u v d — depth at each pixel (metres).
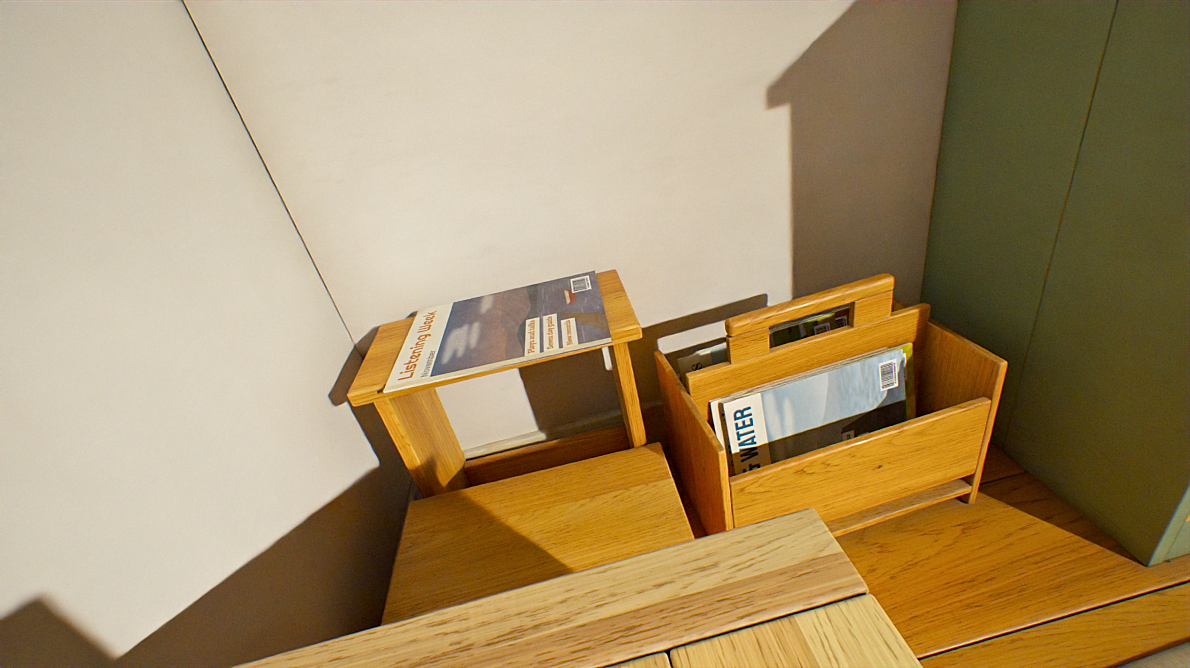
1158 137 0.541
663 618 0.267
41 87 0.395
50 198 0.379
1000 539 0.738
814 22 0.719
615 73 0.711
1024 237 0.722
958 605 0.675
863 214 0.869
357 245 0.766
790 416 0.761
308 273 0.746
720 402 0.747
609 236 0.819
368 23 0.643
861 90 0.773
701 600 0.271
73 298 0.377
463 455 0.935
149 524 0.391
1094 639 0.615
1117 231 0.603
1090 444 0.703
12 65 0.377
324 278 0.780
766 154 0.796
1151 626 0.614
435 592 0.611
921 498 0.772
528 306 0.739
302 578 0.556
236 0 0.612
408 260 0.788
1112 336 0.638
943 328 0.748
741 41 0.716
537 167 0.753
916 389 0.827
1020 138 0.691
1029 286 0.734
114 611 0.349
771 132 0.782
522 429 0.967
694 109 0.749
